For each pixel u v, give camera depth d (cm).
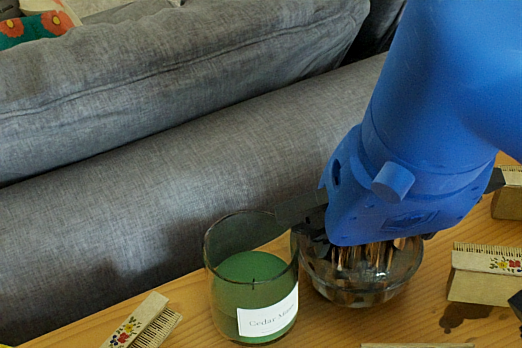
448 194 38.7
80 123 63.3
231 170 65.1
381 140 35.9
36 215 62.9
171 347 59.1
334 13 70.7
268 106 70.4
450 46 26.6
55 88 61.8
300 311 60.5
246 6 68.9
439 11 26.6
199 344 59.1
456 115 29.7
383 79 33.5
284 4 68.1
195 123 69.9
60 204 63.6
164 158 66.4
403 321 58.9
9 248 60.7
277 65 71.0
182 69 66.8
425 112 30.7
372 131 36.6
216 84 68.1
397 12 79.5
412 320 58.9
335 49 73.6
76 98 63.4
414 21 28.0
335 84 72.1
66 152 65.9
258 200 66.4
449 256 63.3
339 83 72.2
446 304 59.7
